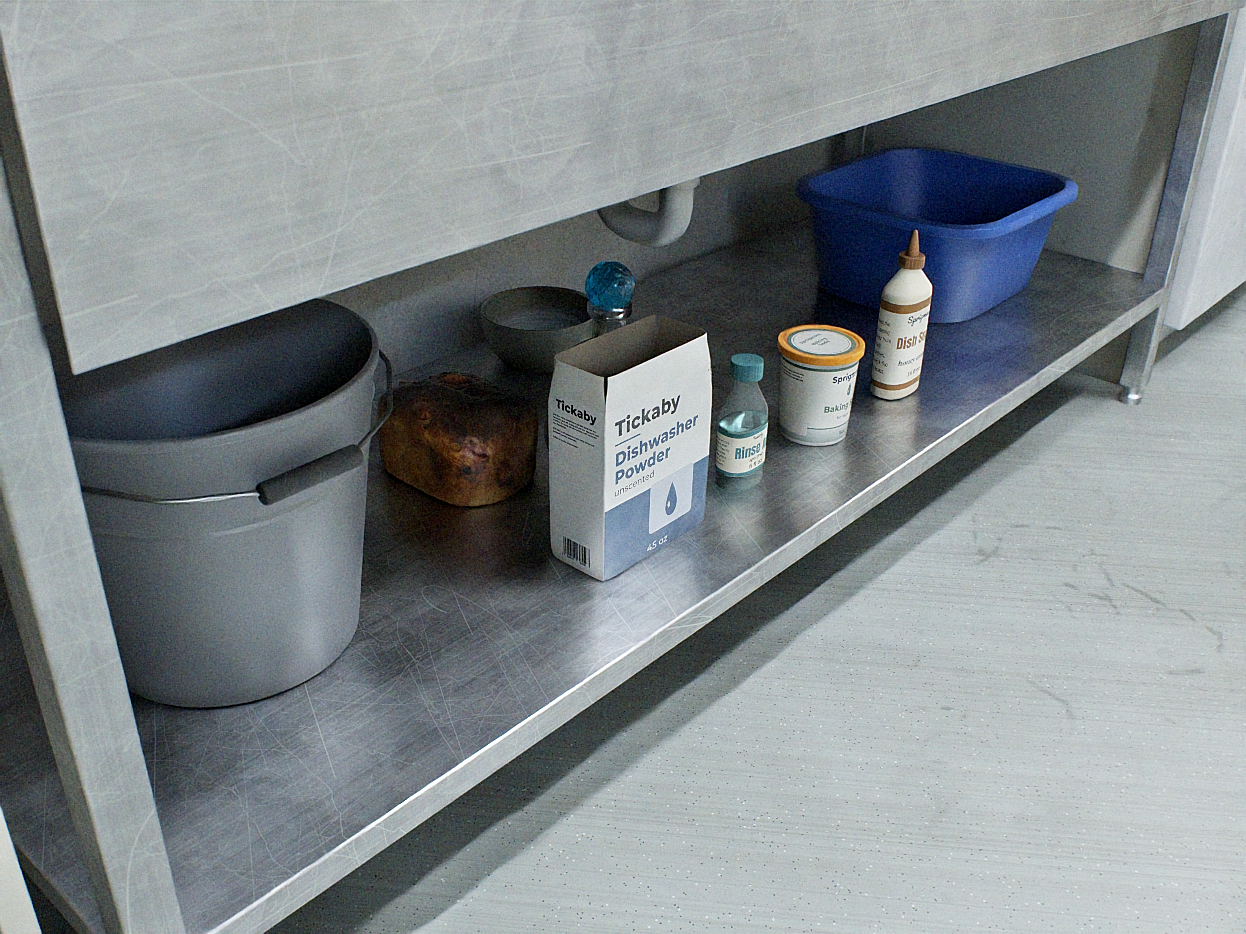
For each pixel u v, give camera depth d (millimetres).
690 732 1232
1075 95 1853
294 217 614
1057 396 1932
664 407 1085
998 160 1841
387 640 1032
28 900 674
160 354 1042
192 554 859
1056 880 1069
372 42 613
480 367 1517
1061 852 1098
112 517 837
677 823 1123
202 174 568
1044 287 1793
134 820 688
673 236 1339
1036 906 1044
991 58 1114
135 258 557
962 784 1172
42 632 605
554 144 733
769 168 1999
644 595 1095
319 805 864
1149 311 1783
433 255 691
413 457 1235
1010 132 1944
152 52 530
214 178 573
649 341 1151
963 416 1418
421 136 656
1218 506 1639
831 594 1447
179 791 873
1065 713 1265
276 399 1072
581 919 1026
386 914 1027
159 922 728
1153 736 1235
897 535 1564
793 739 1225
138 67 528
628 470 1077
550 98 718
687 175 839
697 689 1291
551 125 726
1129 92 1798
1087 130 1860
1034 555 1527
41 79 499
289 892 807
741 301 1725
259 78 573
